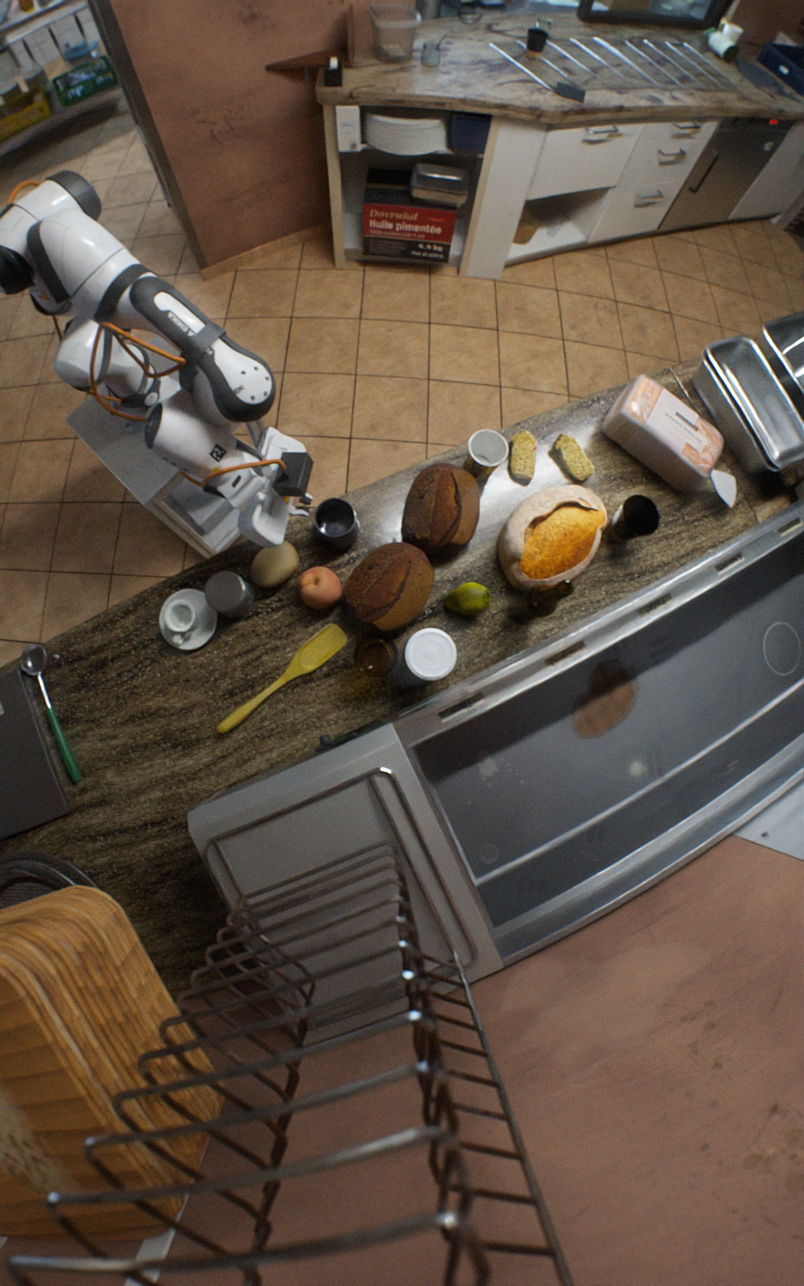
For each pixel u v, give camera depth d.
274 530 0.845
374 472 1.930
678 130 1.285
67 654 0.996
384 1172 0.352
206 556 1.724
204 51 1.058
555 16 1.223
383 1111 0.442
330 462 1.943
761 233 2.037
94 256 0.541
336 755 0.676
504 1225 0.250
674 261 2.017
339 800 0.655
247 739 0.961
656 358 1.949
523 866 0.817
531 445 0.977
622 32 1.206
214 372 0.637
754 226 2.045
